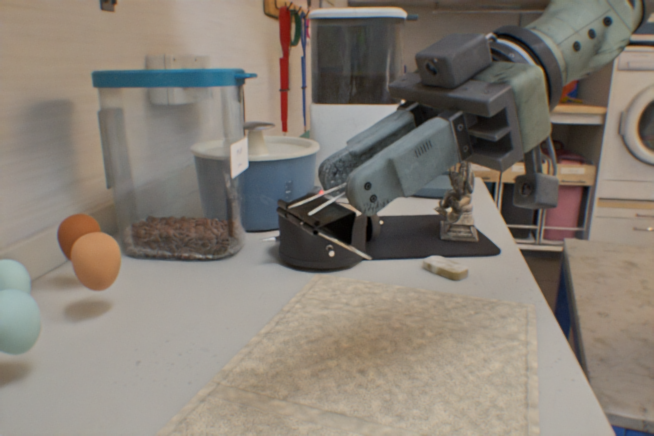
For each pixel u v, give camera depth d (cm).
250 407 35.8
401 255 64.3
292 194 74.6
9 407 36.0
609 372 54.7
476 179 109.1
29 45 57.6
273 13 146.3
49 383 38.9
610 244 94.4
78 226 52.1
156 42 86.2
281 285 56.8
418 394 37.2
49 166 62.1
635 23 36.2
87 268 45.9
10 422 34.4
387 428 33.6
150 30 84.0
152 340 45.3
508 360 41.3
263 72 146.6
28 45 57.4
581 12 33.9
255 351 42.9
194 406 35.9
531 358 41.6
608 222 281.2
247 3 130.1
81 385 38.7
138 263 63.1
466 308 50.4
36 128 59.5
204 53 105.8
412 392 37.4
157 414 35.5
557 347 43.8
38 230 60.7
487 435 32.9
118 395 37.6
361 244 61.9
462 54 29.4
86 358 42.4
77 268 46.1
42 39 59.6
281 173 72.3
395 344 43.9
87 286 47.1
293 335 45.5
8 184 55.7
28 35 57.3
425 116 33.1
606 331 63.3
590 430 33.6
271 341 44.5
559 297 98.4
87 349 43.7
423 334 45.5
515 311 49.7
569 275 81.9
